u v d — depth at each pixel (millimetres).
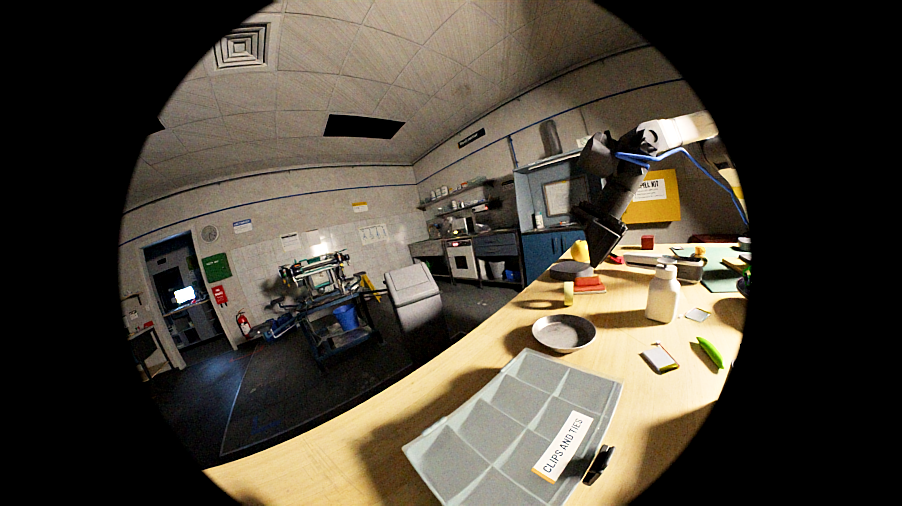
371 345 1923
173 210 1508
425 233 4509
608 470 77
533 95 1875
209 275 1878
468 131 2836
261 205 2444
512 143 2382
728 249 261
